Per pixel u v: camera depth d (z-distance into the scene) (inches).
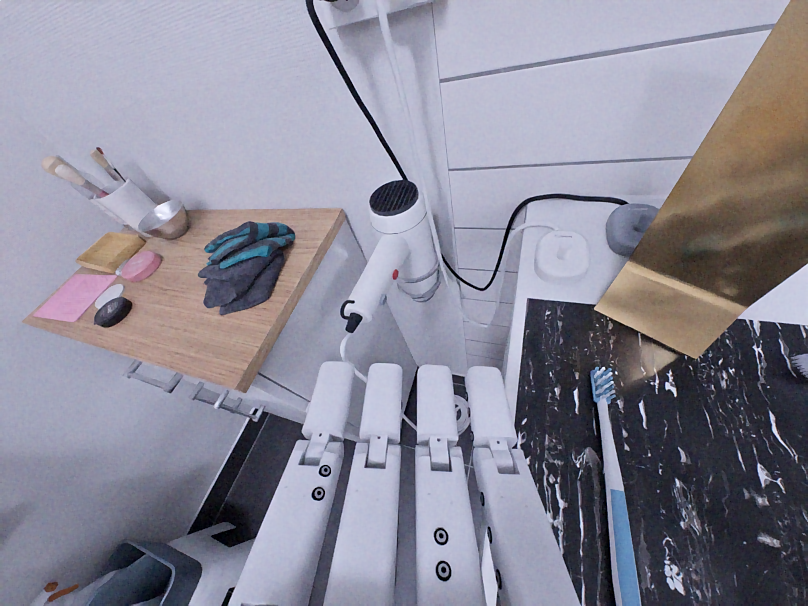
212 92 15.23
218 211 23.70
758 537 6.69
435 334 32.59
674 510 7.29
